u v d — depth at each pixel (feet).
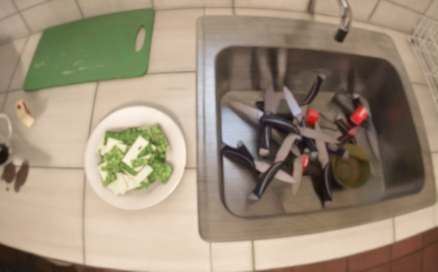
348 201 2.103
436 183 1.559
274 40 1.928
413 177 1.738
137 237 1.415
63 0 1.752
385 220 1.469
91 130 1.636
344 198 2.113
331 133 2.325
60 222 1.409
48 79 1.735
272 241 1.432
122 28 1.909
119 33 1.889
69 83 1.732
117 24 1.927
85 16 2.001
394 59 1.957
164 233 1.432
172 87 1.760
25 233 1.351
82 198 1.476
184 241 1.420
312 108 2.408
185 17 2.000
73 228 1.403
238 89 2.421
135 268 1.347
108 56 1.807
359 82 2.316
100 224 1.427
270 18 2.009
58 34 1.907
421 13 1.843
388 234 1.433
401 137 1.927
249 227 1.452
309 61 2.069
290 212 2.069
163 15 2.007
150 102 1.717
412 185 1.721
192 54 1.862
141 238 1.414
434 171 1.586
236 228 1.449
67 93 1.732
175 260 1.378
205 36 1.917
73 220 1.422
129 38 1.869
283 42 1.925
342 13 1.280
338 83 2.342
